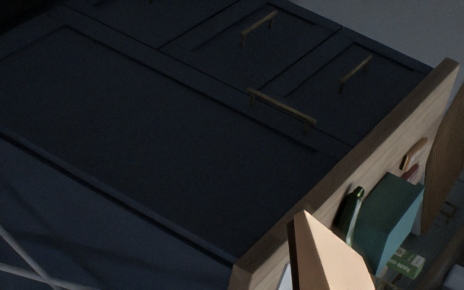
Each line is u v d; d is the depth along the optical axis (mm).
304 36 2487
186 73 2248
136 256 1906
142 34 2347
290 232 166
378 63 2467
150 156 1995
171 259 1863
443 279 4134
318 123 2189
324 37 2503
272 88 2267
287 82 2299
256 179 2001
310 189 1997
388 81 2407
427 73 2462
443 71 2441
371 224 2157
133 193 1883
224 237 1833
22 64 2167
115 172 1922
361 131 2198
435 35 3558
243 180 1990
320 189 1966
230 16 2496
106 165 1933
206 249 1825
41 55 2209
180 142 2051
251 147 2084
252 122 2157
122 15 2415
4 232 1952
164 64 2260
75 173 1917
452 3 3604
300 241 163
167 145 2034
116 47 2280
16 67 2153
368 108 2292
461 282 4134
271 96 2239
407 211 2204
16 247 1947
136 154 1991
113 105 2109
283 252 1836
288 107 2141
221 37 2419
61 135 1981
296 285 159
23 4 2458
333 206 2003
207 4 2523
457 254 4176
